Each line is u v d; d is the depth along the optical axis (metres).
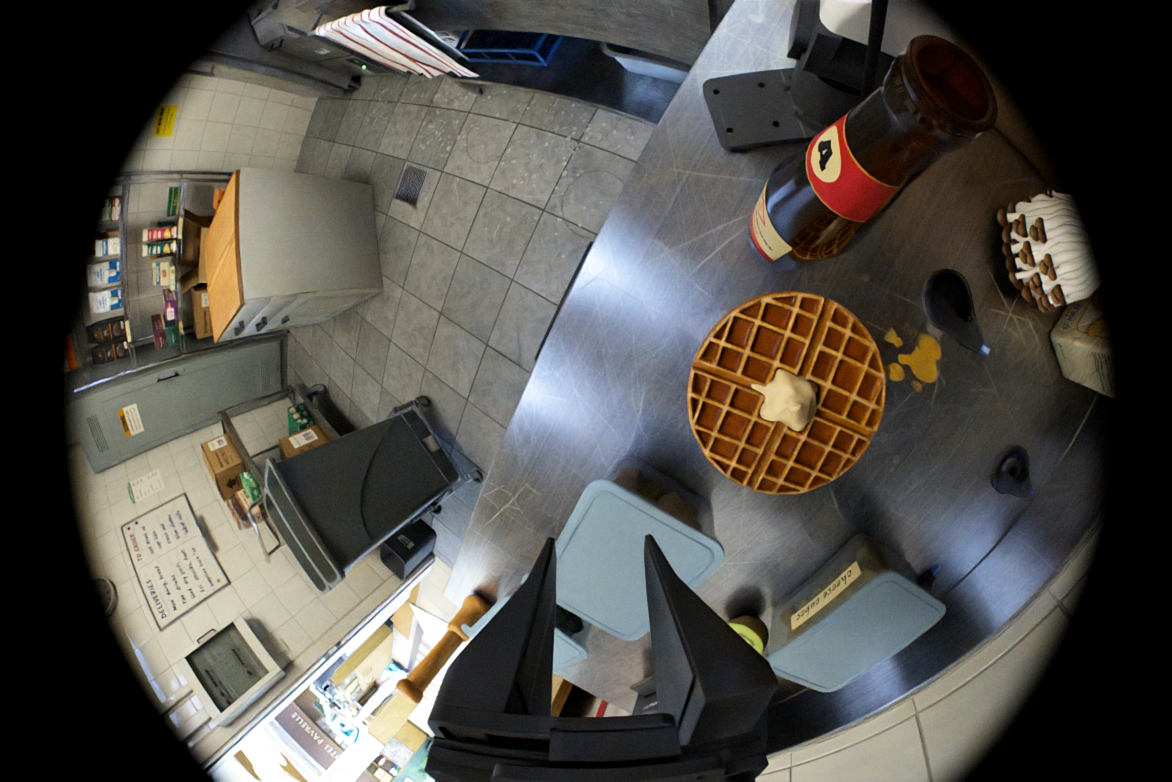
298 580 1.390
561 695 0.923
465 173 1.202
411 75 1.107
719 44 0.177
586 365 0.315
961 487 0.210
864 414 0.226
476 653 0.076
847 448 0.239
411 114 1.183
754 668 0.066
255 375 1.905
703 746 0.052
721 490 0.306
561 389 0.332
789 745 0.284
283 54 0.670
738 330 0.249
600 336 0.302
